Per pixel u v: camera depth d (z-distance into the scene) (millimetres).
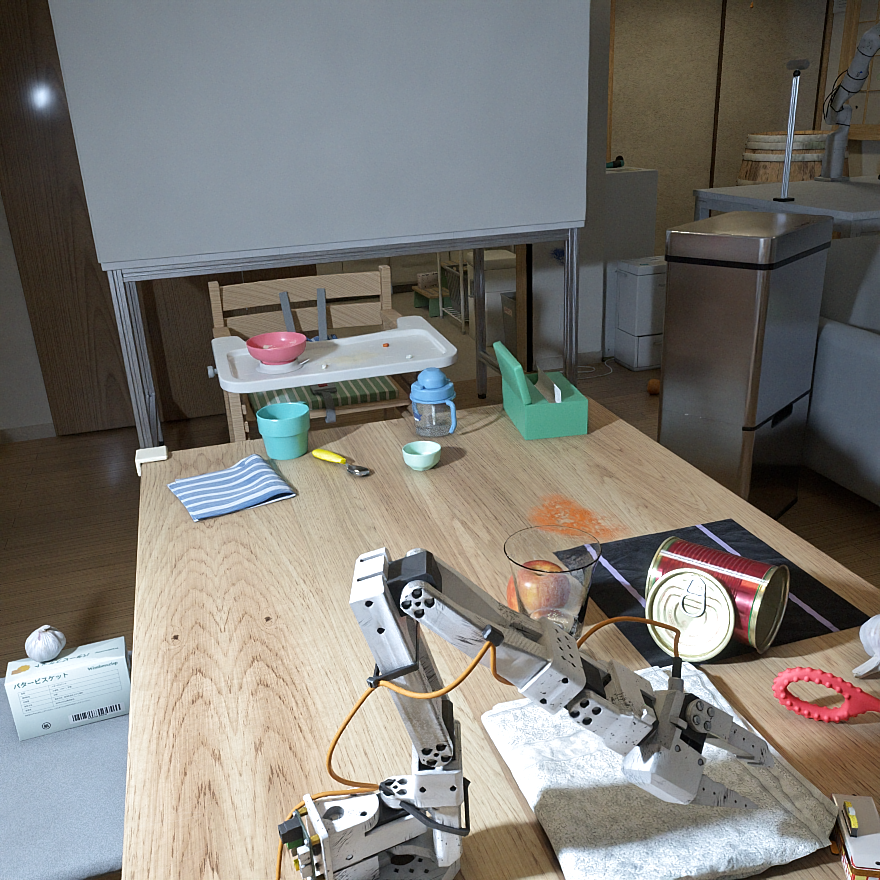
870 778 694
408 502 1207
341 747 752
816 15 5806
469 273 4579
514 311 4201
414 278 5858
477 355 3692
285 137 2305
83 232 3268
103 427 3544
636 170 4038
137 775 731
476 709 792
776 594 880
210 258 2356
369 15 2267
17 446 3443
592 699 547
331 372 1730
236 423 1924
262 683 840
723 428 2342
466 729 767
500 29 2386
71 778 1094
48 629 1174
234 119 2250
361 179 2406
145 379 3271
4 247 3244
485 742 751
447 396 1411
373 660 868
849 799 641
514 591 884
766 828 631
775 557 1024
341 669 856
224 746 759
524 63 2439
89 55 2098
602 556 1042
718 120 5856
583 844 620
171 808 694
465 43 2369
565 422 1407
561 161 2575
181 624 943
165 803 700
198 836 666
